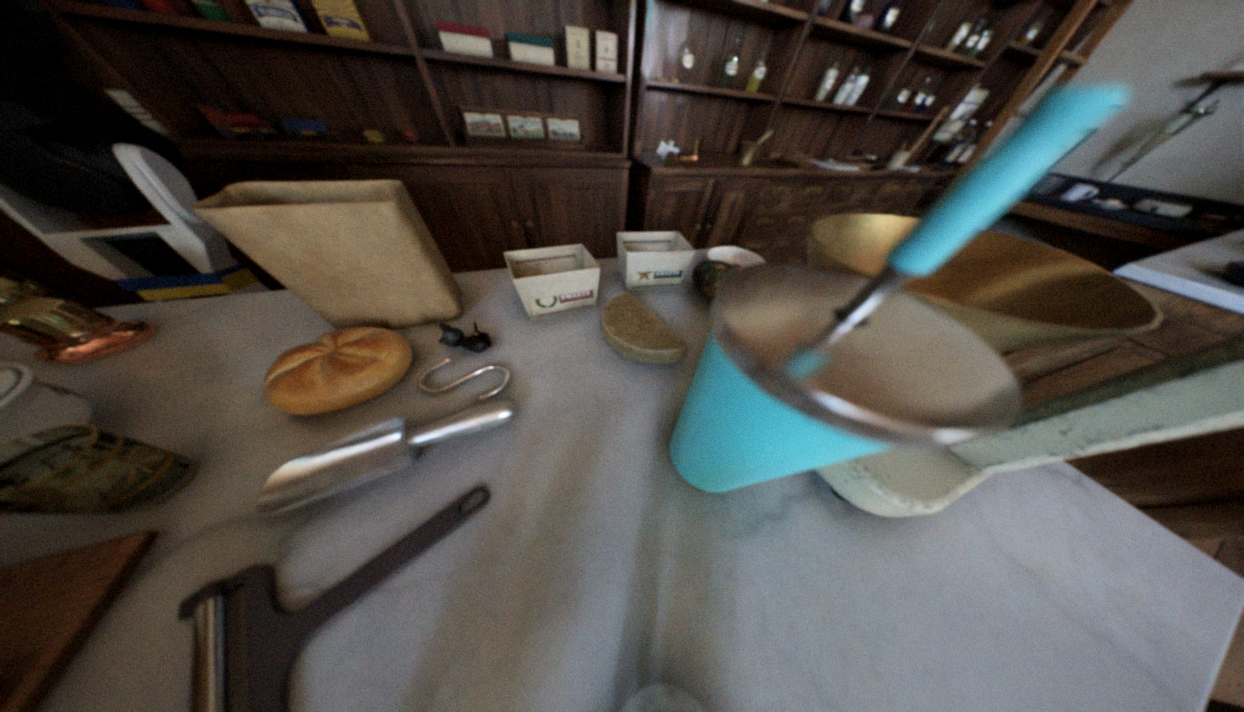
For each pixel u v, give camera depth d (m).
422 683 0.133
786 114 1.556
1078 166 1.799
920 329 0.095
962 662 0.154
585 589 0.163
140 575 0.152
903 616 0.166
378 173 0.952
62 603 0.136
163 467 0.174
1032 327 0.119
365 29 0.789
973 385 0.077
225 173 0.831
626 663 0.143
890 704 0.141
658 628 0.154
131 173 0.441
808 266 0.128
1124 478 0.722
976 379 0.079
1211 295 0.579
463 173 1.036
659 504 0.201
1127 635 0.168
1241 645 0.806
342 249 0.233
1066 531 0.210
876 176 1.688
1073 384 0.759
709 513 0.199
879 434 0.069
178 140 0.779
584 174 1.188
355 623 0.146
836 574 0.179
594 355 0.307
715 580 0.171
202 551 0.162
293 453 0.206
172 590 0.149
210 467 0.194
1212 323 0.589
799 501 0.210
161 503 0.177
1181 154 1.519
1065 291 0.194
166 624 0.140
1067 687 0.150
